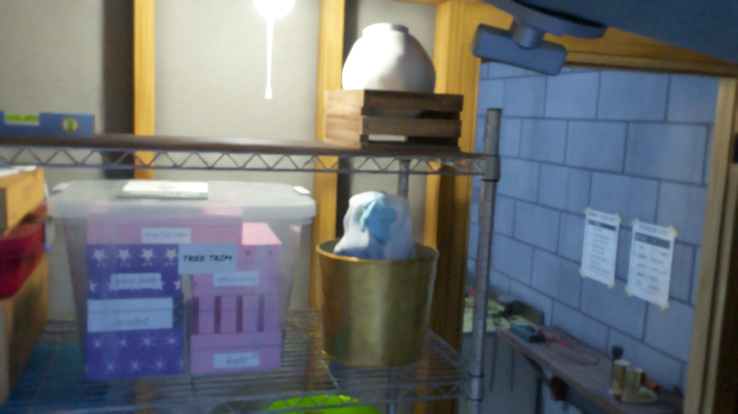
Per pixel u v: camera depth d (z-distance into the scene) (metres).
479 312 1.160
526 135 3.343
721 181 1.962
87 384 1.075
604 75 2.759
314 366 1.634
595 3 0.214
